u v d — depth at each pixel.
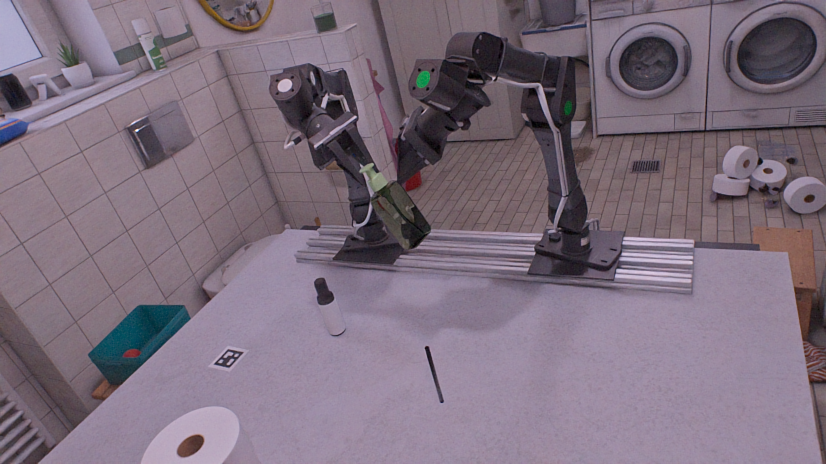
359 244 1.527
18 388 1.863
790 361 0.963
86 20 2.082
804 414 0.875
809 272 1.785
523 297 1.259
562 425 0.953
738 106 3.147
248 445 0.861
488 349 1.144
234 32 2.659
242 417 1.135
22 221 1.673
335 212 2.558
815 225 2.376
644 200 2.826
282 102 0.979
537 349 1.114
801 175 2.710
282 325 1.369
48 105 1.905
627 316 1.137
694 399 0.940
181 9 2.381
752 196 2.652
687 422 0.907
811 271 1.787
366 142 2.268
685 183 2.877
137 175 2.005
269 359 1.271
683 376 0.984
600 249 1.269
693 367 0.995
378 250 1.498
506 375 1.074
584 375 1.033
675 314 1.113
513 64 0.932
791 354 0.974
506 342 1.150
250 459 0.856
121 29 2.141
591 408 0.969
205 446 0.829
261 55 2.238
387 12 3.672
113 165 1.922
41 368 1.839
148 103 2.034
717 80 3.117
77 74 2.029
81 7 2.056
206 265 2.300
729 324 1.061
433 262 1.402
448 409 1.035
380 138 2.295
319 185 2.504
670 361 1.018
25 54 2.049
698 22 3.001
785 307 1.067
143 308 1.898
